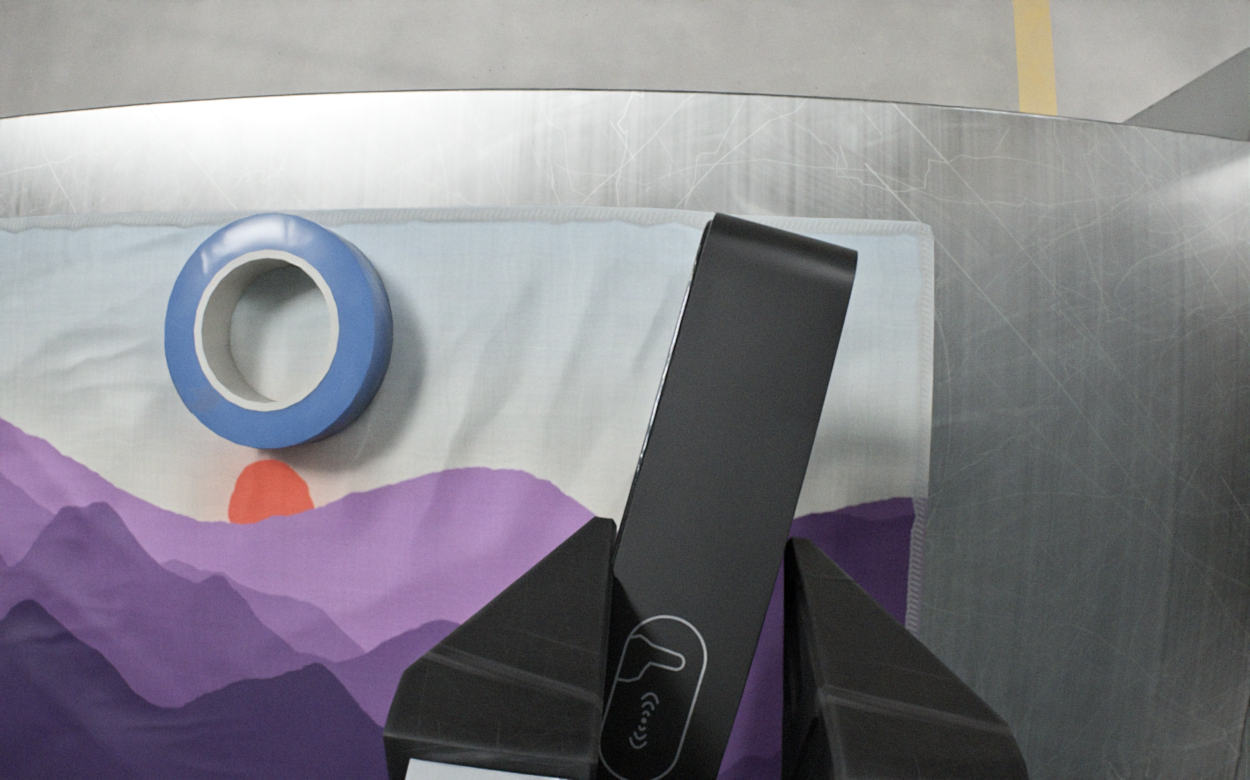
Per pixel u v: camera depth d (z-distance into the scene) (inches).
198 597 11.02
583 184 10.88
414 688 4.85
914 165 10.74
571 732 4.68
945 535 10.72
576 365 10.85
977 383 10.71
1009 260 10.70
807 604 6.00
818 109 10.78
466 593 10.90
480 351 10.89
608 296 10.84
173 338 10.23
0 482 11.14
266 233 10.19
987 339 10.71
